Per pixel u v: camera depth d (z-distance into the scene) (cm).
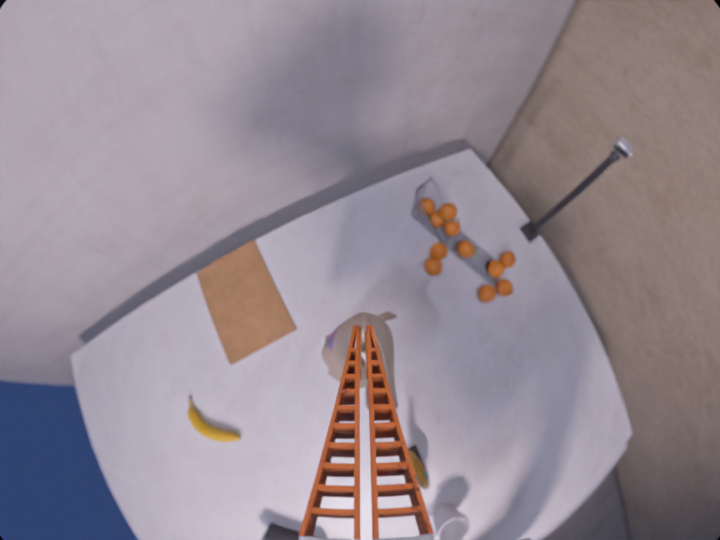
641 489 71.8
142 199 48.6
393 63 53.2
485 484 49.4
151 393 55.2
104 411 51.1
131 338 60.1
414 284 67.4
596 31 41.1
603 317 103.7
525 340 62.4
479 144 114.6
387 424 10.1
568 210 103.5
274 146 60.9
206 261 86.4
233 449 52.2
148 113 33.4
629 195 67.7
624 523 78.0
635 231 70.9
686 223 45.1
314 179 81.7
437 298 66.3
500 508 46.3
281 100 49.6
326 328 63.4
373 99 62.3
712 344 37.8
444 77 64.3
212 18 25.4
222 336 61.5
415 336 63.0
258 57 37.3
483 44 55.2
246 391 57.6
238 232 83.6
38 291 38.9
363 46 45.3
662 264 61.4
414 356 61.4
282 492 48.9
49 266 38.2
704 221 36.6
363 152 81.7
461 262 69.7
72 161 27.9
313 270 68.3
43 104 15.2
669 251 56.4
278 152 63.5
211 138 48.0
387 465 8.4
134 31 18.9
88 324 66.6
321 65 45.9
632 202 67.5
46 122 17.9
